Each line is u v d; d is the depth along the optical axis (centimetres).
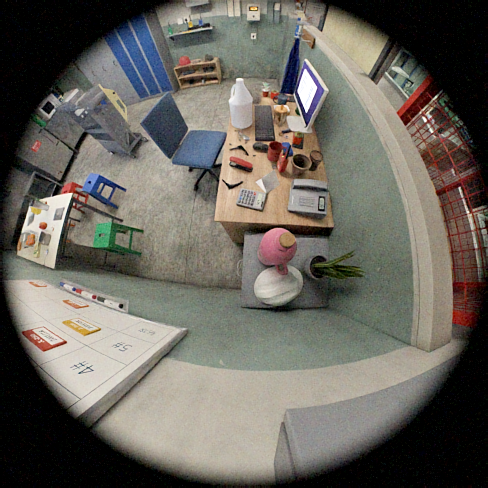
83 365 13.2
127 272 141.8
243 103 68.6
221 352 30.3
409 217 28.5
